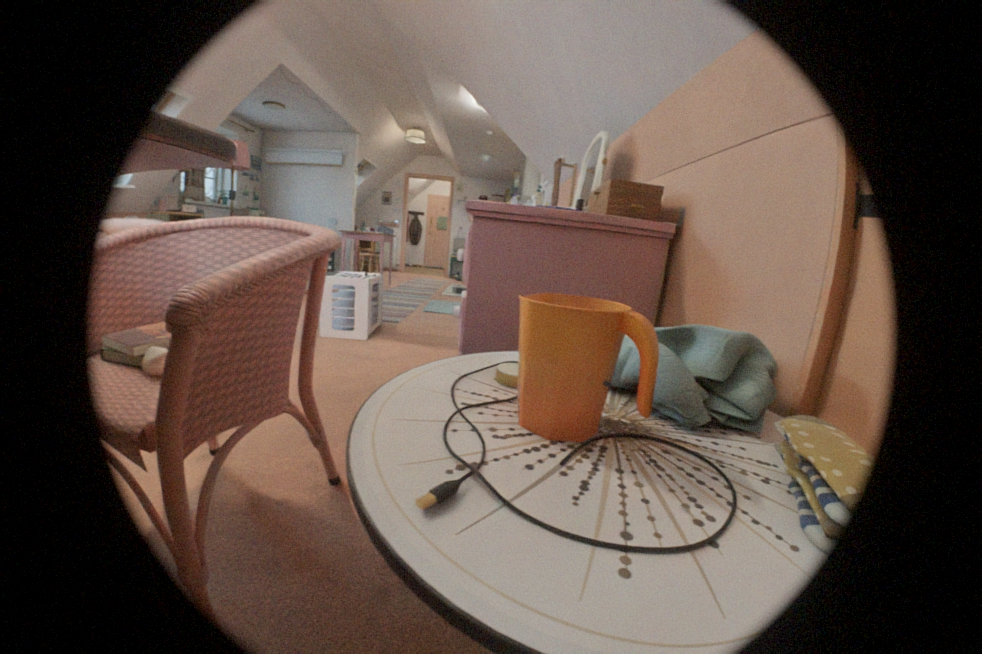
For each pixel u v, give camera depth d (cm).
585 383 34.4
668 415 43.7
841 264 41.9
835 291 42.8
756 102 57.4
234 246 79.4
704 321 72.7
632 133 119.0
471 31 158.8
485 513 25.2
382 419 37.2
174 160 30.0
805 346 46.6
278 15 222.4
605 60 102.3
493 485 28.4
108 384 46.2
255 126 460.8
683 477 31.5
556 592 19.0
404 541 21.7
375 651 52.0
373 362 193.2
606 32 91.4
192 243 79.0
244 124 436.7
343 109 407.3
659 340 51.4
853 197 39.8
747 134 60.7
